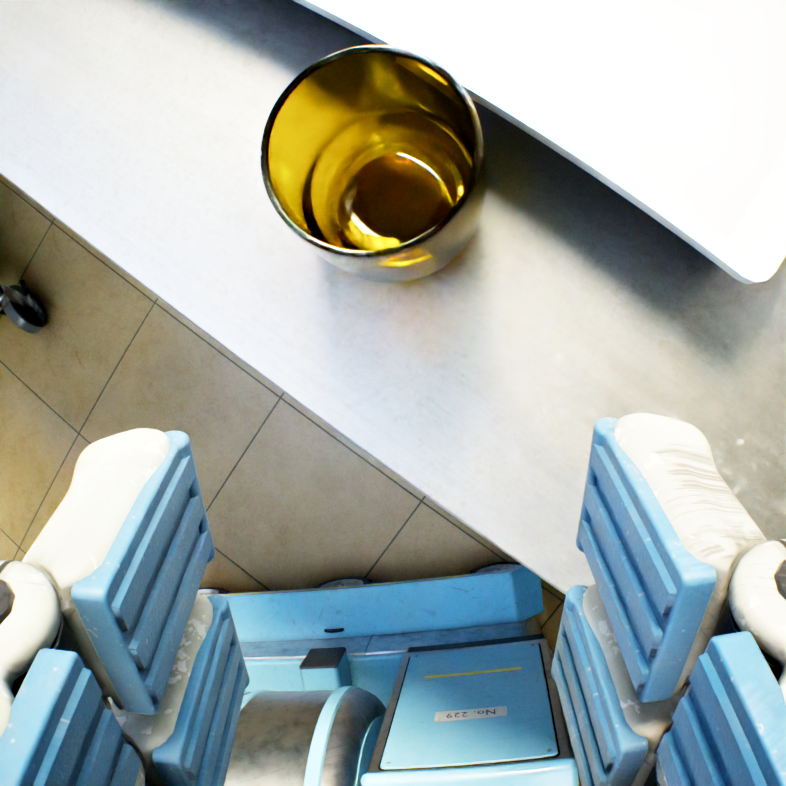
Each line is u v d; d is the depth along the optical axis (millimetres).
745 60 265
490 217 290
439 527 1199
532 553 290
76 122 321
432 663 878
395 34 290
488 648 900
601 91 277
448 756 629
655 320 280
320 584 1189
